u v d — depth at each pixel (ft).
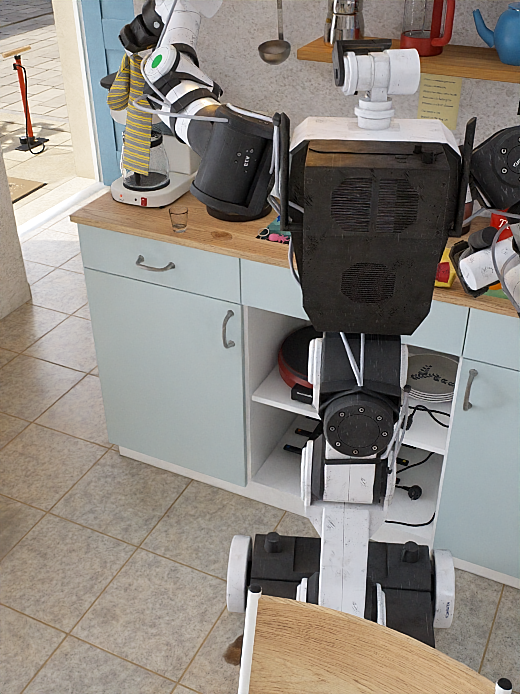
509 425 6.213
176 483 8.450
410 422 6.905
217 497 8.269
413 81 3.914
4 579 7.384
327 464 5.339
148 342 7.511
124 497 8.278
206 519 8.008
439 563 6.667
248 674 3.784
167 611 7.071
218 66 7.392
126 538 7.801
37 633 6.887
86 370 10.220
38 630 6.913
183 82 4.577
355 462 5.301
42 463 8.730
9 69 23.071
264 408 7.822
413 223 3.639
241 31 7.120
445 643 6.776
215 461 7.949
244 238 6.652
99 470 8.628
